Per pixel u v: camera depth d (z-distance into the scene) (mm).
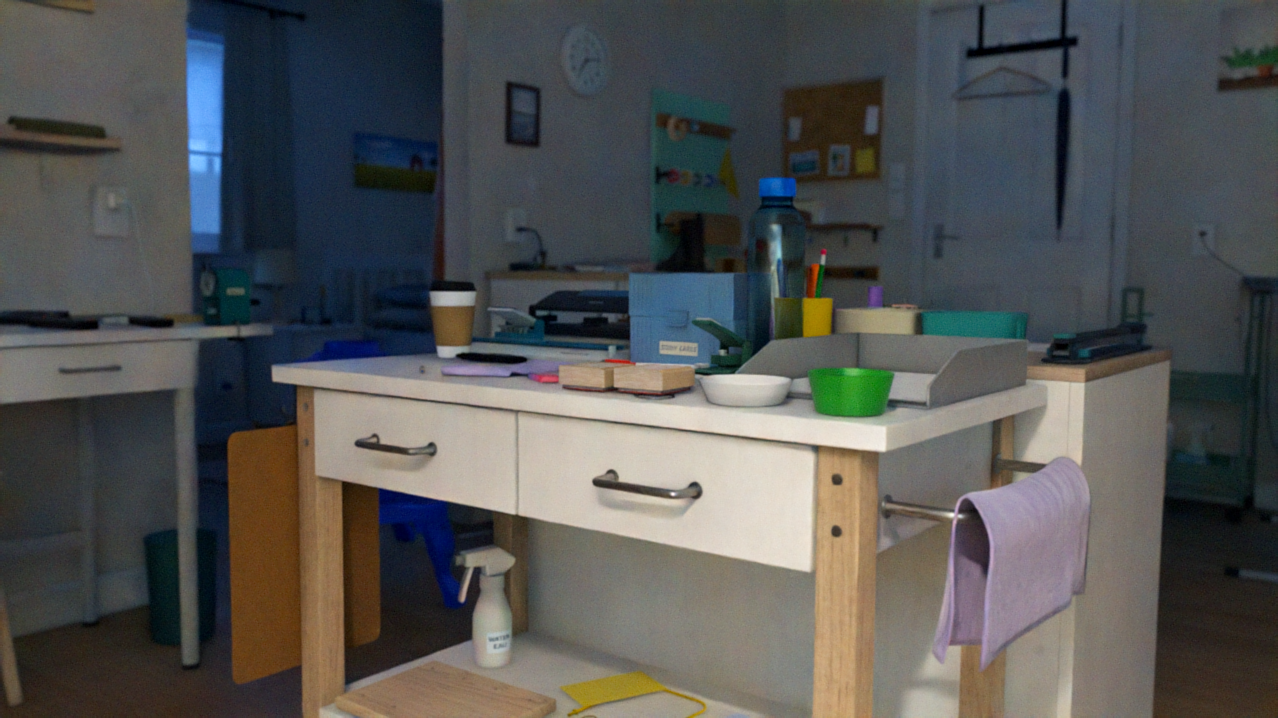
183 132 2795
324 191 5763
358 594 1489
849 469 912
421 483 1241
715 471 991
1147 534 1481
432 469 1228
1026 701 1257
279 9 5487
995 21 4537
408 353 5389
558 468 1110
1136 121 4225
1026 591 958
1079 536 1085
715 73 4703
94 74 2609
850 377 913
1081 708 1261
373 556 1506
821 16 5022
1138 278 4255
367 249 6008
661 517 1032
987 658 897
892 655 1357
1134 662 1462
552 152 3908
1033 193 4494
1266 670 2374
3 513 2502
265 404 5349
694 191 4604
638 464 1045
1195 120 4099
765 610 1468
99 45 2614
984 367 1091
